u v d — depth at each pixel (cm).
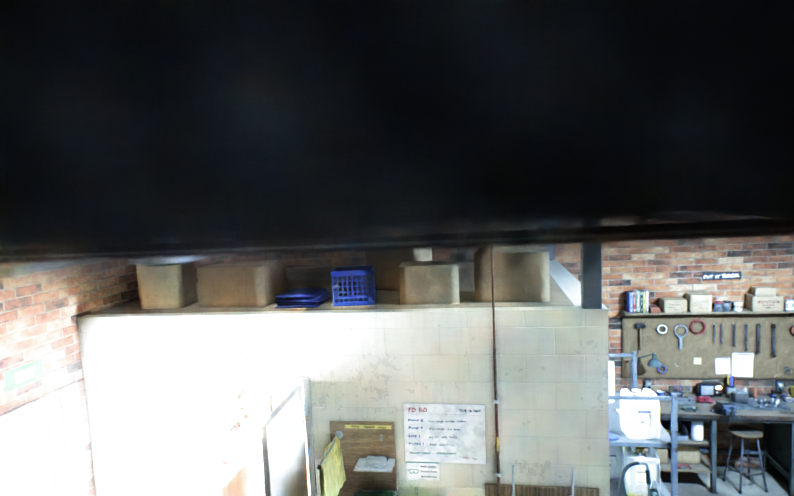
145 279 500.7
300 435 445.6
